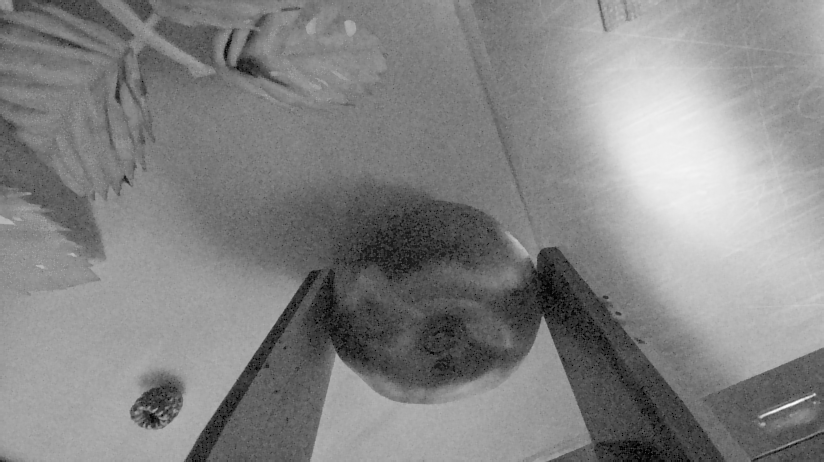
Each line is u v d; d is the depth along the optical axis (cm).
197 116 8.2
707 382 15.7
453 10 7.9
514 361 7.9
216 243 9.6
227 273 10.1
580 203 10.7
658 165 10.5
